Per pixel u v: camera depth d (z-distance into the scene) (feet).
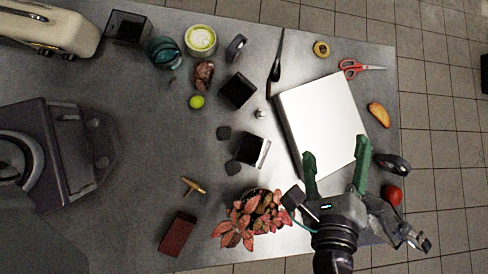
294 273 5.000
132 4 2.453
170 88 2.397
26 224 0.835
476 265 6.518
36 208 1.396
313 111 2.579
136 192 2.122
